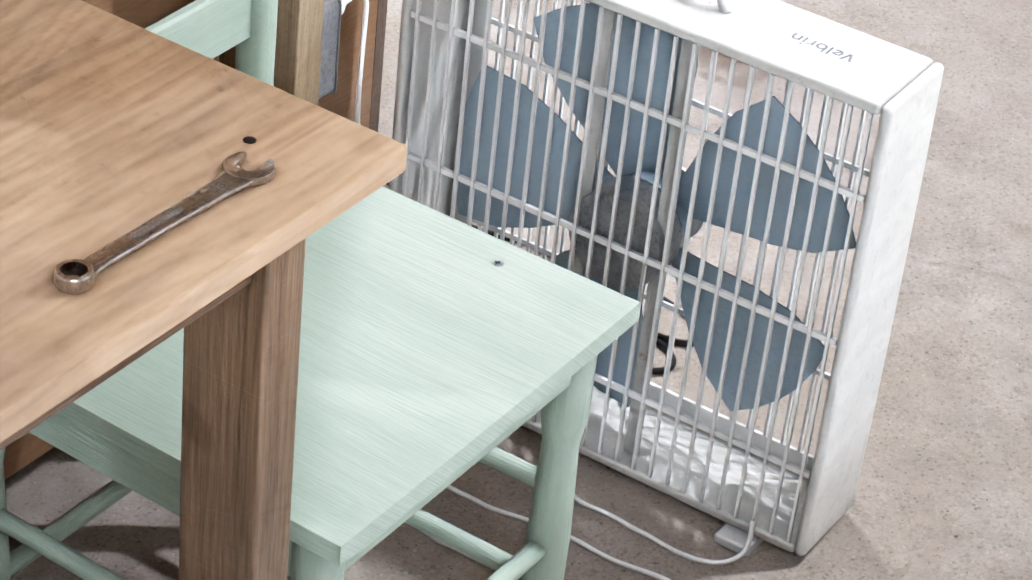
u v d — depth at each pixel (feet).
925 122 7.762
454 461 6.430
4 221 4.795
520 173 8.716
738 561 8.341
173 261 4.725
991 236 10.112
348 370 6.691
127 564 8.133
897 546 8.446
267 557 5.521
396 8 11.383
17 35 5.387
